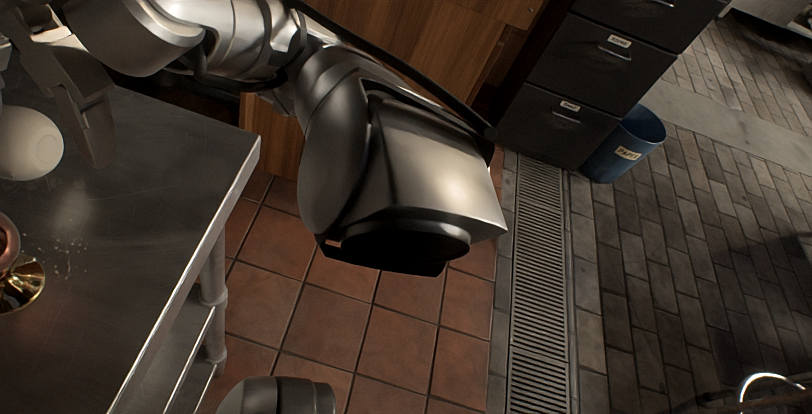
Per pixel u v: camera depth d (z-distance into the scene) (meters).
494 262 1.598
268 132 1.417
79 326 0.388
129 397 0.395
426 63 1.131
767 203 2.252
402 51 1.120
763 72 3.126
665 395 1.479
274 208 1.490
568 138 1.812
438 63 1.125
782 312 1.839
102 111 0.290
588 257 1.728
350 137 0.196
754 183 2.317
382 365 1.290
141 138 0.512
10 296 0.377
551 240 1.734
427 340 1.368
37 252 0.413
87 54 0.276
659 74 1.543
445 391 1.295
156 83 1.582
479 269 1.564
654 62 1.516
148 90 1.566
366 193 0.190
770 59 3.291
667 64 1.513
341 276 1.414
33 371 0.361
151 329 0.402
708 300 1.766
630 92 1.614
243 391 0.516
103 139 0.295
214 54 0.269
